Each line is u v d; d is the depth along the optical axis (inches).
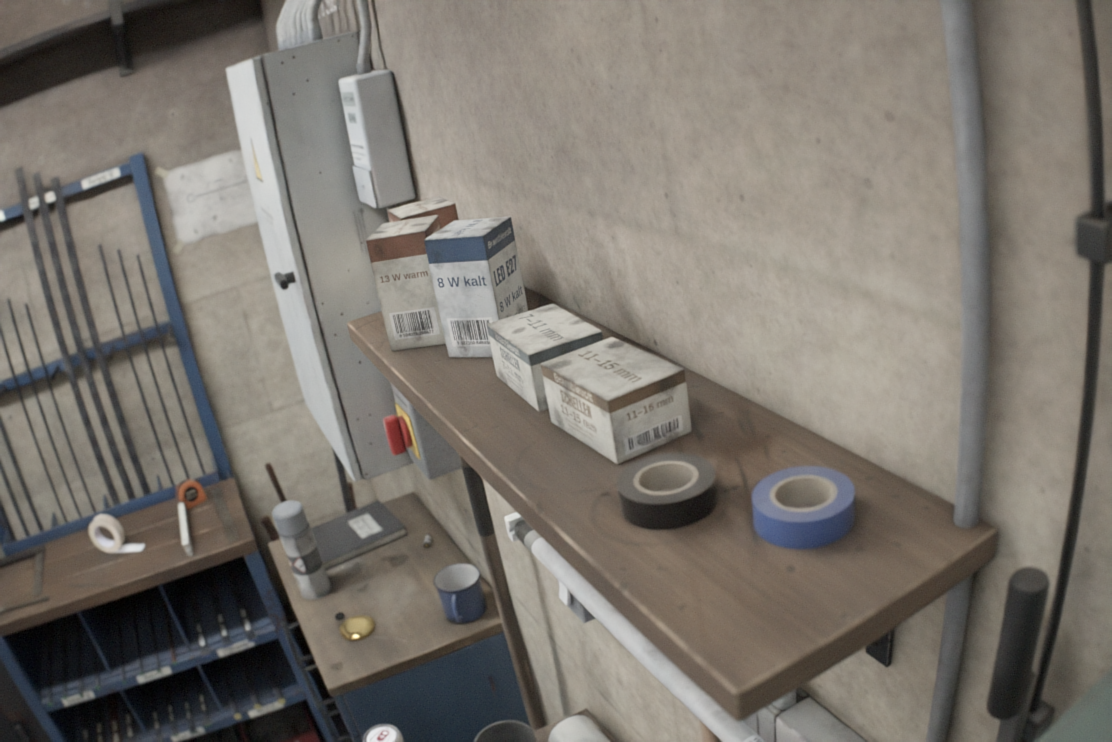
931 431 20.48
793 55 20.65
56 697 73.35
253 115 54.67
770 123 22.40
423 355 35.02
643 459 23.43
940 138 17.39
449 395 31.08
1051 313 16.08
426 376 32.99
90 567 77.24
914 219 18.93
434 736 62.81
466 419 29.10
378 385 59.48
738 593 18.84
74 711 85.31
